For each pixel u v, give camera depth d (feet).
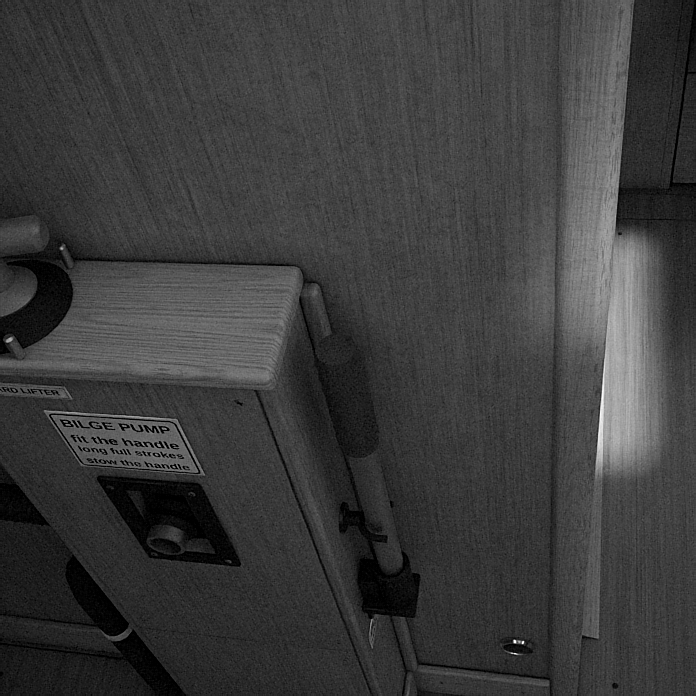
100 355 1.977
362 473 2.327
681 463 4.402
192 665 3.381
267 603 2.822
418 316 2.133
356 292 2.105
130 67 1.728
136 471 2.317
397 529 2.938
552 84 1.605
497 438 2.457
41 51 1.734
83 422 2.167
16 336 2.012
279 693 3.459
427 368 2.276
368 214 1.914
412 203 1.870
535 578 3.037
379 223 1.928
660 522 4.240
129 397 2.059
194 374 1.918
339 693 3.346
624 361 4.794
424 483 2.695
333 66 1.652
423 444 2.539
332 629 2.894
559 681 3.628
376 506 2.450
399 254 1.988
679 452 4.438
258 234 2.014
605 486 4.386
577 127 1.640
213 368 1.912
